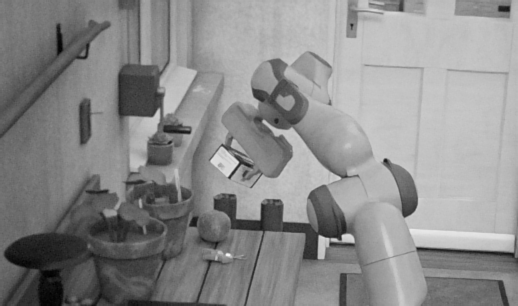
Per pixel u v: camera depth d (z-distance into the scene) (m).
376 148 5.322
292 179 5.185
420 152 5.313
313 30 4.968
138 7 4.151
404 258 2.341
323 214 2.409
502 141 5.293
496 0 6.322
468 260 5.378
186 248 3.191
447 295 5.027
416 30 5.132
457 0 6.325
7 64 2.495
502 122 5.272
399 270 2.333
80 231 3.088
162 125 3.662
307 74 2.796
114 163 3.589
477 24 5.121
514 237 5.435
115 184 3.620
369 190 2.428
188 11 4.813
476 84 5.221
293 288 3.006
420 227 5.430
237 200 5.219
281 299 2.946
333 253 5.365
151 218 2.935
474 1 6.326
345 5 5.098
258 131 2.863
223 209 4.860
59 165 2.958
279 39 4.982
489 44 5.149
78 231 3.066
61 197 2.994
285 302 2.932
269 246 3.233
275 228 4.859
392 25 5.126
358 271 5.218
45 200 2.848
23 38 2.598
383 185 2.437
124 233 2.877
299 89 2.718
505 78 5.211
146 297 2.889
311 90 2.736
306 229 5.257
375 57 5.172
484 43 5.148
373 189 2.430
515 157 5.316
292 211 5.234
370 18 5.116
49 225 2.897
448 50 5.159
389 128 5.290
